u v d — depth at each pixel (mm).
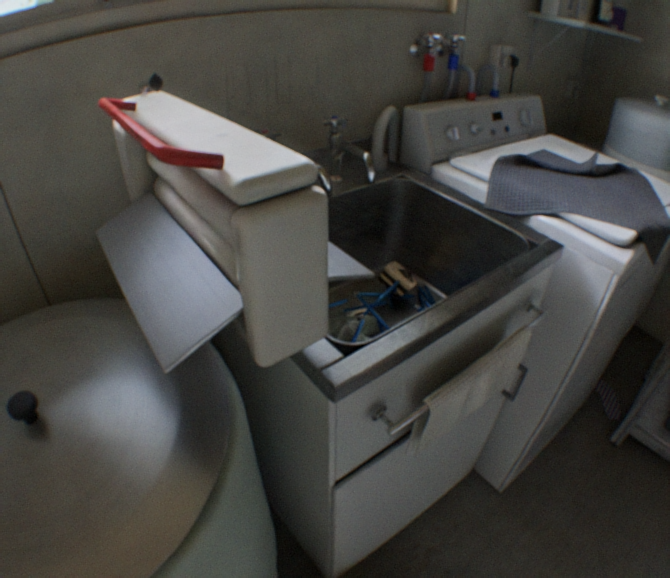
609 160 1083
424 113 967
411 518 1131
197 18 674
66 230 731
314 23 816
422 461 870
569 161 1032
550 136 1215
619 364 1707
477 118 1074
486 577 1064
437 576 1078
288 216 324
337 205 913
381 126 959
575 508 1210
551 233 808
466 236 894
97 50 601
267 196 316
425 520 1219
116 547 351
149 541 363
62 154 657
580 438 1424
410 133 1017
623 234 733
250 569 545
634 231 746
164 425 466
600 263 738
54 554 333
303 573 1092
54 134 630
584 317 810
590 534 1132
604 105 1636
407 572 1092
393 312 951
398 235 1049
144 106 505
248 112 845
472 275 913
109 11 596
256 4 748
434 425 650
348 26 866
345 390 513
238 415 513
